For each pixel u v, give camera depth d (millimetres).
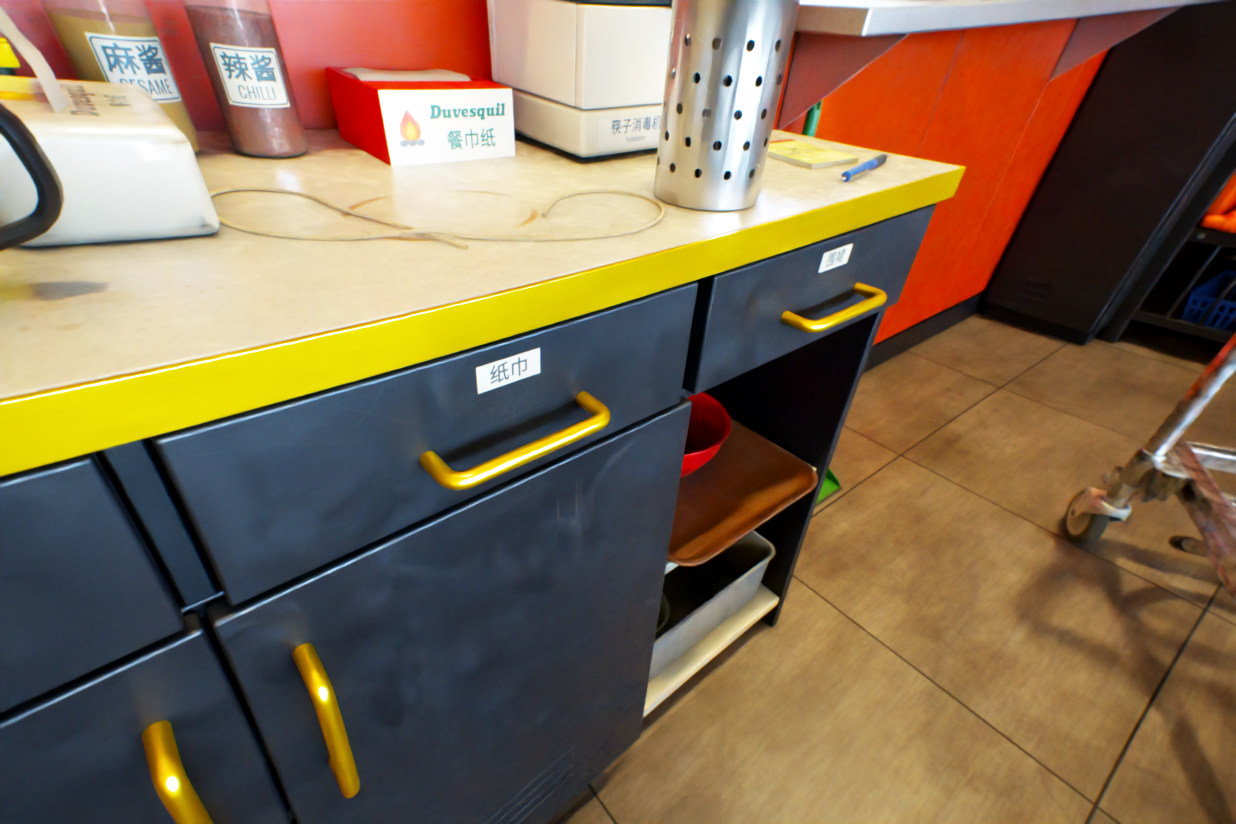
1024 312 2354
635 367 504
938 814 973
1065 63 1821
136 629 338
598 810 934
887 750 1040
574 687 716
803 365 934
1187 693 1184
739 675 1122
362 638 448
